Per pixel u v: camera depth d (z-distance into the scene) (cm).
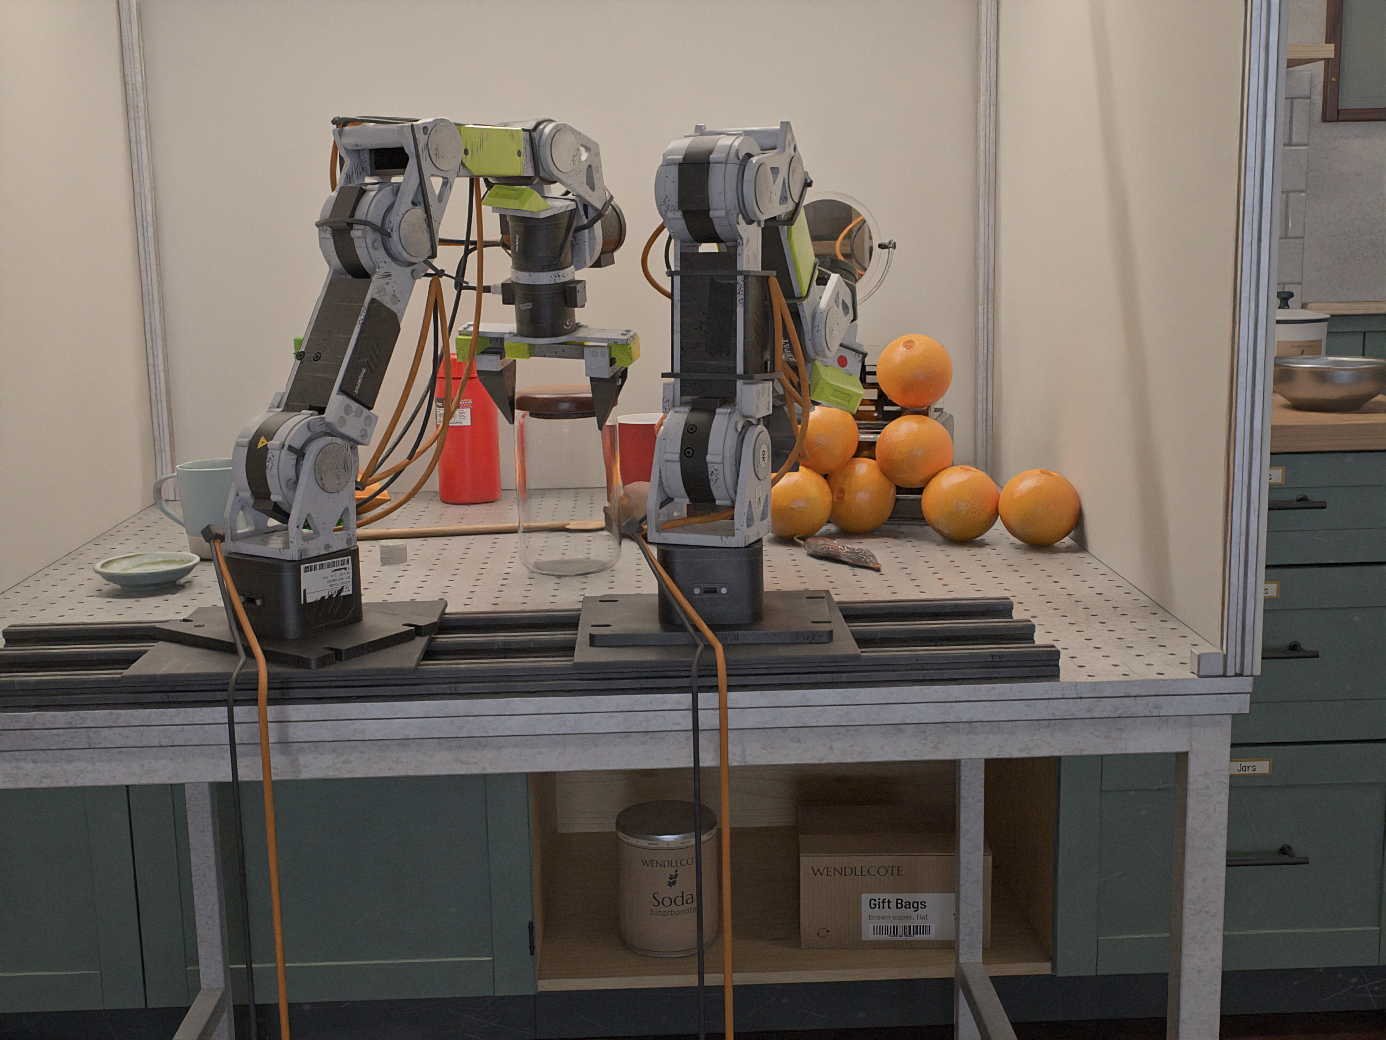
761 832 289.6
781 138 125.6
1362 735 230.6
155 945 230.1
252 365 203.3
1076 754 120.4
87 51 182.0
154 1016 239.5
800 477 168.5
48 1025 239.2
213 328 202.3
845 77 199.5
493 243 147.9
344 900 230.6
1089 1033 240.6
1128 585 147.9
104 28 188.0
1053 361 174.4
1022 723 119.8
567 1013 241.6
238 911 230.3
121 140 193.1
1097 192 155.9
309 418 121.6
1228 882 234.6
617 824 243.0
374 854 229.5
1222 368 123.3
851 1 198.0
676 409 123.7
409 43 197.0
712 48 198.4
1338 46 272.3
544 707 117.2
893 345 172.3
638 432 191.8
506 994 233.2
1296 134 275.7
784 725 118.2
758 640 120.4
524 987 233.1
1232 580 117.4
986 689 118.1
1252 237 113.2
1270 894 235.1
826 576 154.6
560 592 149.8
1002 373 199.5
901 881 240.7
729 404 123.6
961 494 165.7
